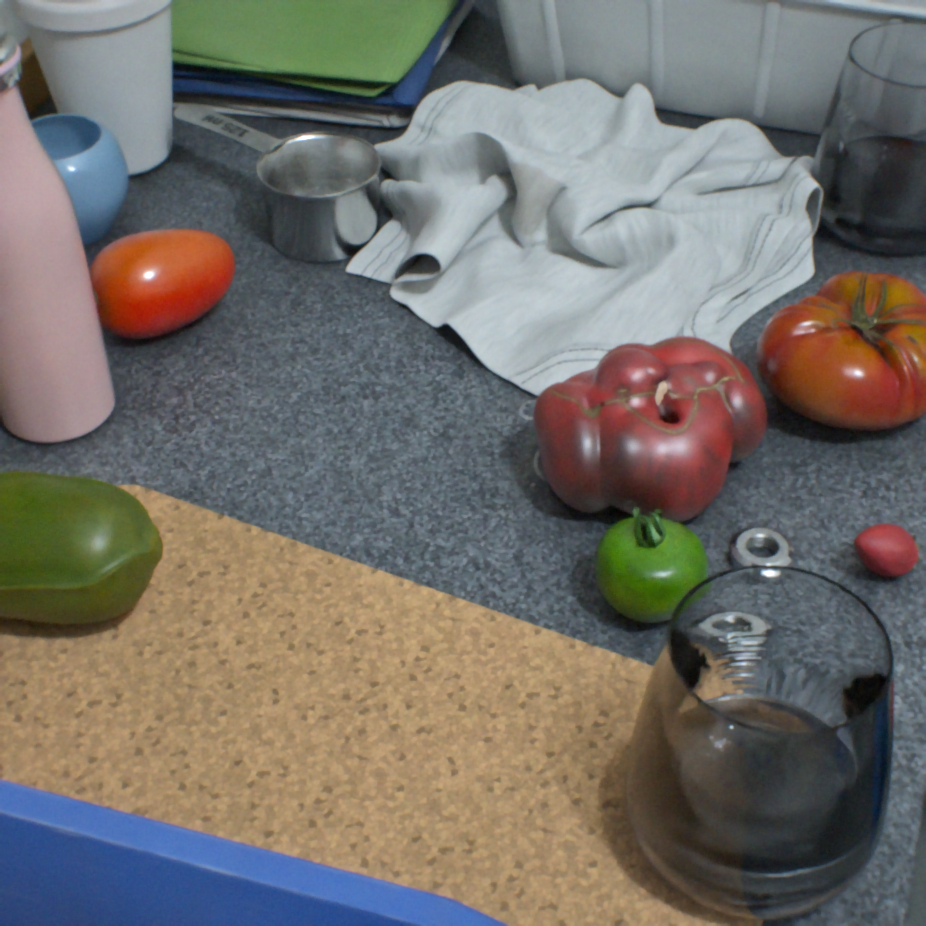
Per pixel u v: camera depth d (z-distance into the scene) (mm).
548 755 580
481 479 701
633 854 547
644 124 905
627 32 908
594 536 672
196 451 719
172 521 678
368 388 751
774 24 868
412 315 794
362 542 672
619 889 537
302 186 865
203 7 967
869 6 838
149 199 882
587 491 654
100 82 844
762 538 661
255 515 686
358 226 823
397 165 871
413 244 794
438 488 697
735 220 817
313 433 727
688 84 921
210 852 299
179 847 300
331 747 585
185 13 962
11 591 598
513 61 956
